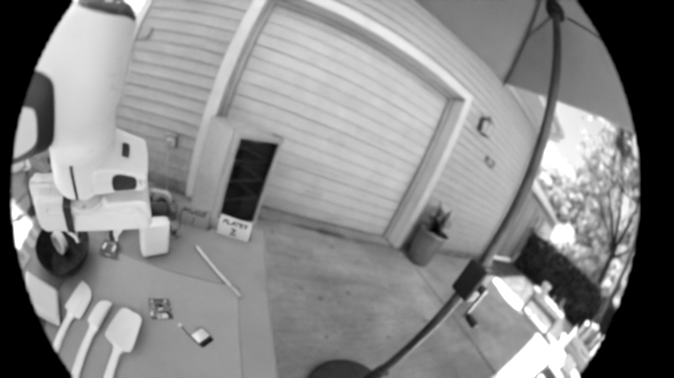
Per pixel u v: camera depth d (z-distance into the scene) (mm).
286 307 1349
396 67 2208
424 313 1769
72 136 84
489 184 3014
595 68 325
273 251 1860
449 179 2725
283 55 1920
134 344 211
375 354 1194
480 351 1361
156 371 195
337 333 1288
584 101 574
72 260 229
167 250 446
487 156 2732
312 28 1861
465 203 2986
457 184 2800
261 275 552
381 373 720
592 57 300
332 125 2326
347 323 1404
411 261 2704
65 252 224
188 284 410
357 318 1483
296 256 1932
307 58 1985
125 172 156
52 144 69
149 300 311
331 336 1247
